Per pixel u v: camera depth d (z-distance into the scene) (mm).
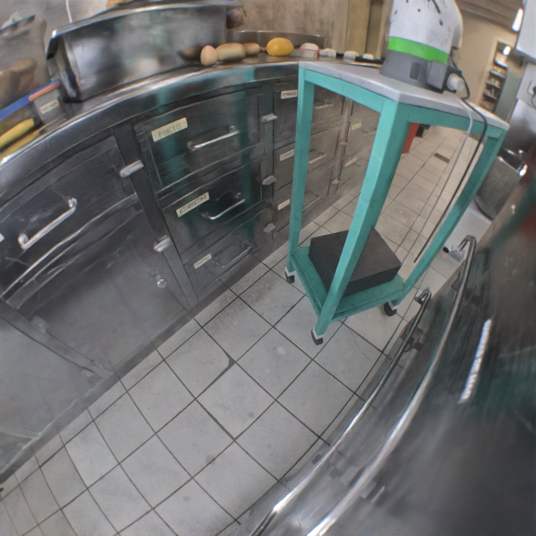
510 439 89
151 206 535
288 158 824
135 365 897
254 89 528
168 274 714
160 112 406
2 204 253
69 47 274
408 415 239
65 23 337
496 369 162
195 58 528
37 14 238
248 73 461
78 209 392
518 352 141
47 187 314
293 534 237
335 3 975
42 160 267
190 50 498
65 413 612
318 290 871
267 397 846
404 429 230
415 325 565
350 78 321
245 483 650
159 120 414
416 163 2006
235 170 671
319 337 910
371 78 307
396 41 299
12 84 236
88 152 342
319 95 720
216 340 987
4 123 266
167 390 852
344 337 987
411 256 1259
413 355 489
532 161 259
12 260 313
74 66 317
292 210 820
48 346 468
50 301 429
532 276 171
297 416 801
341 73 335
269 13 822
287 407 822
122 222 496
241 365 923
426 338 477
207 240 760
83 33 271
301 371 907
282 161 810
